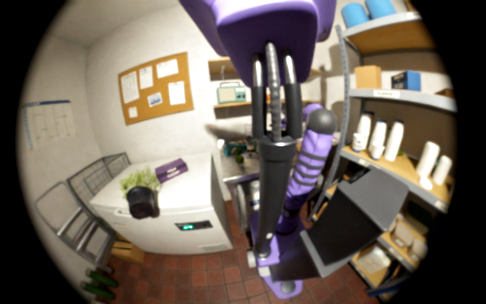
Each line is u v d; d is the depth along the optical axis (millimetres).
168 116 855
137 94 694
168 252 540
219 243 586
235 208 653
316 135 230
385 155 262
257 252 291
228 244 621
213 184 642
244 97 813
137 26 433
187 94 831
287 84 97
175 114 867
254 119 124
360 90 301
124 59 531
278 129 101
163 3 373
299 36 66
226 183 526
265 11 51
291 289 200
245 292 298
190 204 396
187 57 715
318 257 96
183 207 390
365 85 275
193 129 952
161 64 675
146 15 410
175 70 732
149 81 694
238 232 861
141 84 677
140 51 566
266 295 254
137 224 371
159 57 654
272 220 164
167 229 427
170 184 531
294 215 321
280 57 98
